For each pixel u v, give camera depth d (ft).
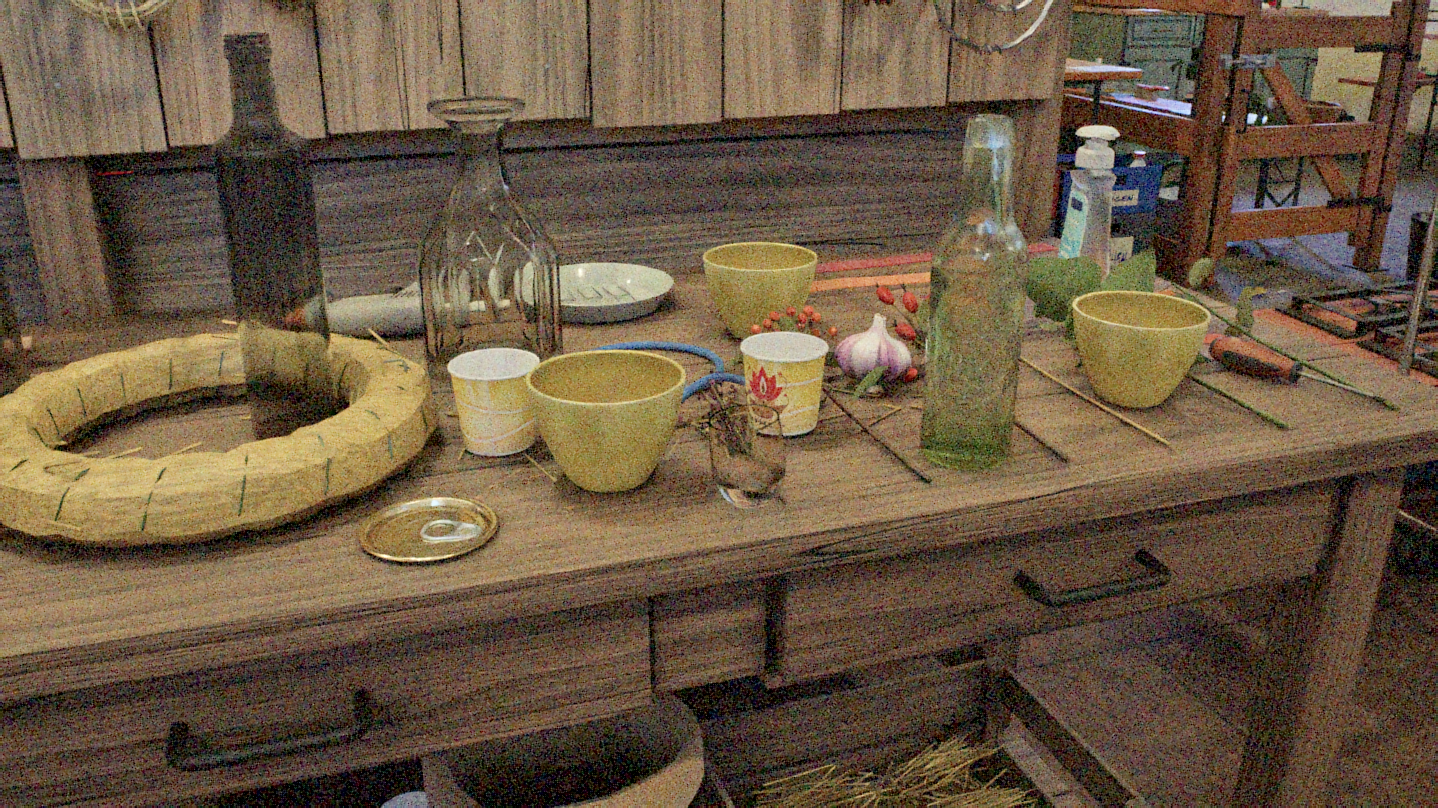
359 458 2.337
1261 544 2.866
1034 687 6.336
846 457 2.619
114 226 3.823
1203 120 13.151
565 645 2.322
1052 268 3.421
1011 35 4.353
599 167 4.279
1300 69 21.545
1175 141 13.938
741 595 2.488
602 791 3.833
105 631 1.940
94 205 3.641
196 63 3.517
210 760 2.025
